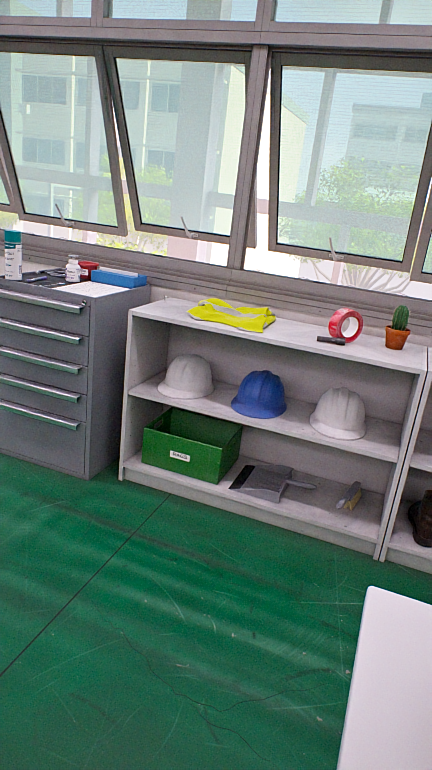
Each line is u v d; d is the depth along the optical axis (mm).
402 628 670
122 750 1227
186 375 2202
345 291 2209
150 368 2356
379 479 2304
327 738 1314
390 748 517
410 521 2115
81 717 1291
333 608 1744
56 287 2184
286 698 1407
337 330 1948
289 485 2294
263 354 2331
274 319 2184
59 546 1875
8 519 1985
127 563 1833
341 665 1530
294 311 2274
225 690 1408
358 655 622
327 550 2036
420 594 1860
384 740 524
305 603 1751
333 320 1959
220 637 1574
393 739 527
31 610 1587
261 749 1268
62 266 2606
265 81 2130
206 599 1715
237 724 1321
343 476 2358
